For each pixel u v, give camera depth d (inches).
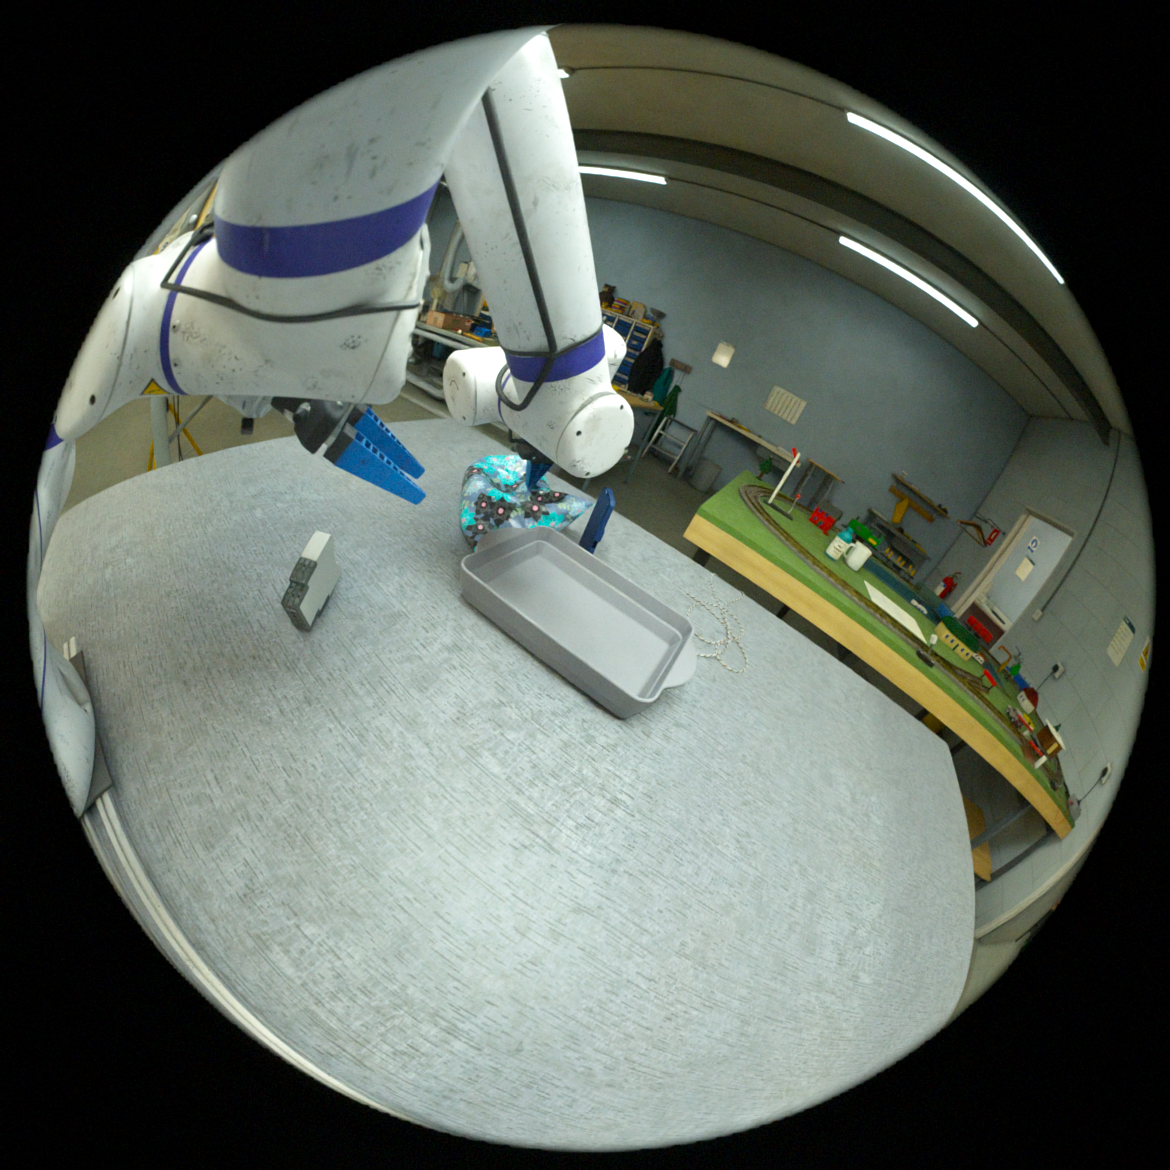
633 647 24.23
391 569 21.63
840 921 12.97
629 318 157.61
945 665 37.41
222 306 3.70
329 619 17.08
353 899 8.84
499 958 9.16
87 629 8.25
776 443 164.01
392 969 7.53
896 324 114.13
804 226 94.36
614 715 19.71
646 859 13.93
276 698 12.85
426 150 2.49
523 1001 8.12
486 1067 5.59
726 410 169.37
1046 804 27.00
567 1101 4.85
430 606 20.68
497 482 31.77
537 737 17.00
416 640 18.51
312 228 2.69
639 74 37.36
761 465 78.68
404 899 9.62
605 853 13.64
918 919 13.10
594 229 156.88
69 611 7.52
